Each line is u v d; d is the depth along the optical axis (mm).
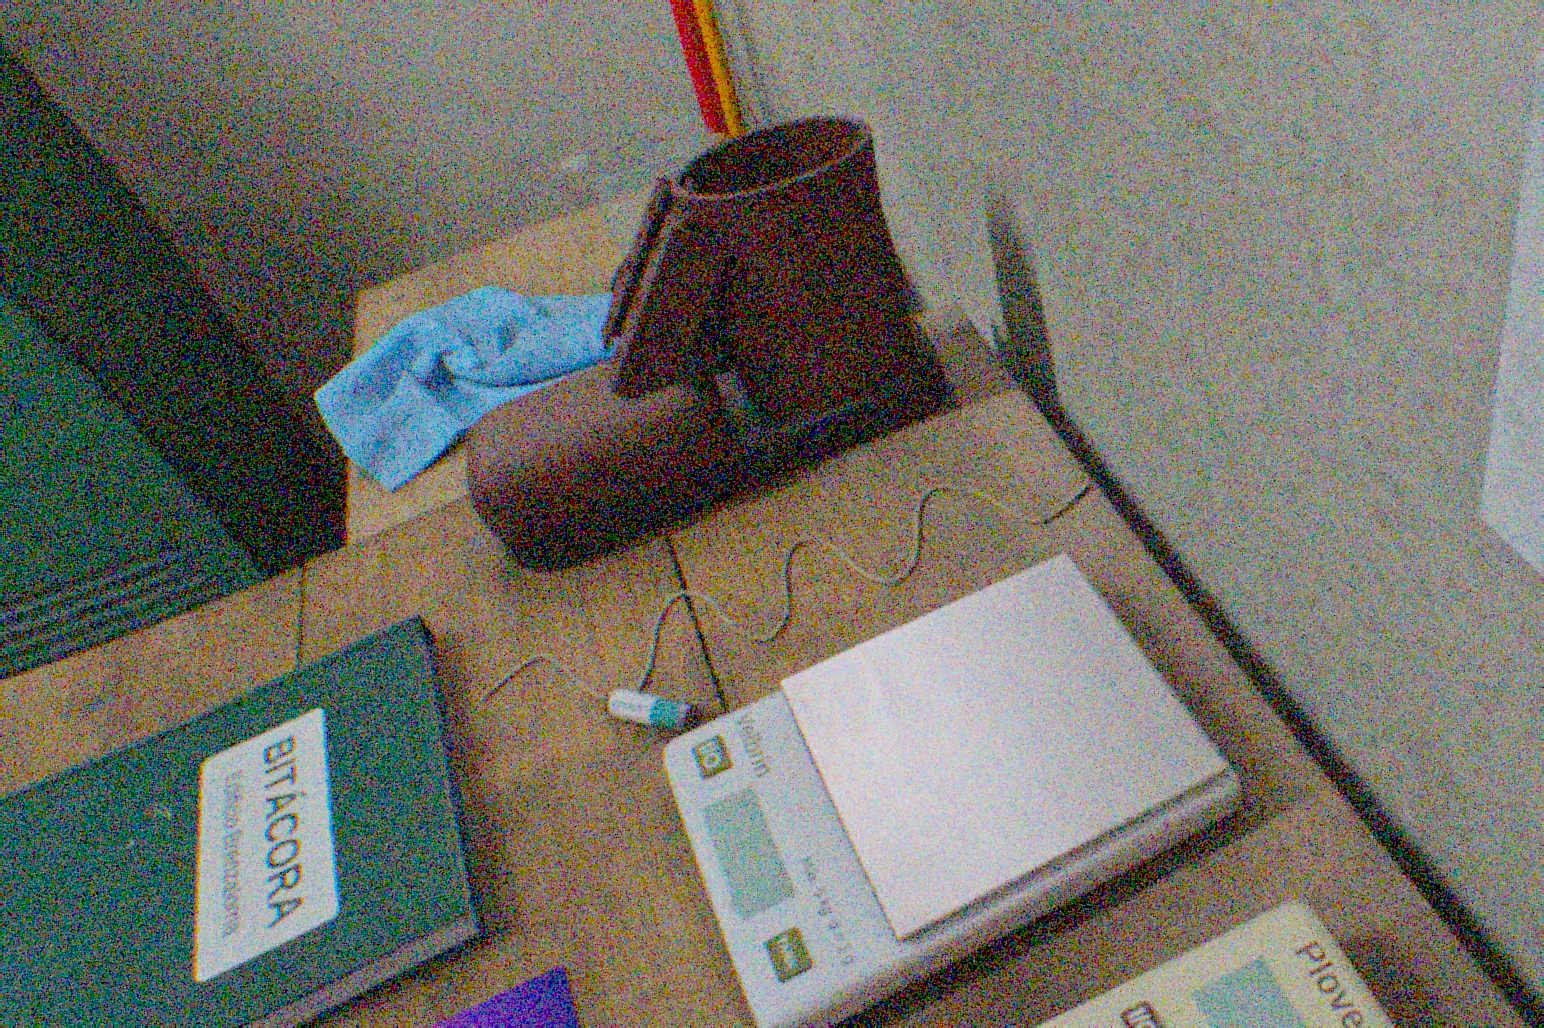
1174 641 580
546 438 573
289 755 494
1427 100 309
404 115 1508
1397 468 408
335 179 1501
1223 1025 398
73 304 1121
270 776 485
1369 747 532
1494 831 457
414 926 437
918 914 438
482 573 611
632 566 614
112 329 1178
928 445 682
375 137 1501
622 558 619
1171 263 502
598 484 590
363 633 579
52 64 1250
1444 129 309
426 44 1469
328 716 511
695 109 1773
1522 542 272
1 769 511
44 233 1122
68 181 1210
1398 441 400
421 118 1525
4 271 1031
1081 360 667
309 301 1576
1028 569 563
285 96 1402
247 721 508
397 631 550
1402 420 392
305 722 508
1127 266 548
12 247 1059
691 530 634
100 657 564
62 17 1231
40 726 530
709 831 466
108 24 1256
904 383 677
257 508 1385
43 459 1116
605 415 585
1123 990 409
